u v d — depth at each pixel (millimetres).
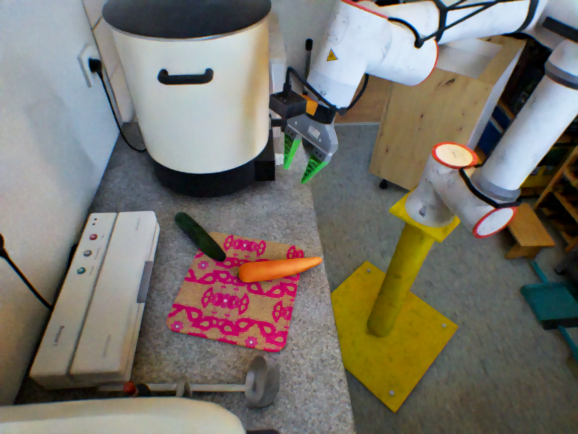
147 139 925
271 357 723
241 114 857
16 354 675
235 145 903
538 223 1960
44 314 767
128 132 1232
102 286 741
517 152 804
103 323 687
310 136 637
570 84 690
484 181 876
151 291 820
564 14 676
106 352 650
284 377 697
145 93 802
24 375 695
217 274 849
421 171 2085
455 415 1465
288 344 741
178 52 713
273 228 951
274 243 913
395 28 560
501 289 1866
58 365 633
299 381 693
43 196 780
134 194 1030
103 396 670
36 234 750
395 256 1324
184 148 878
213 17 716
